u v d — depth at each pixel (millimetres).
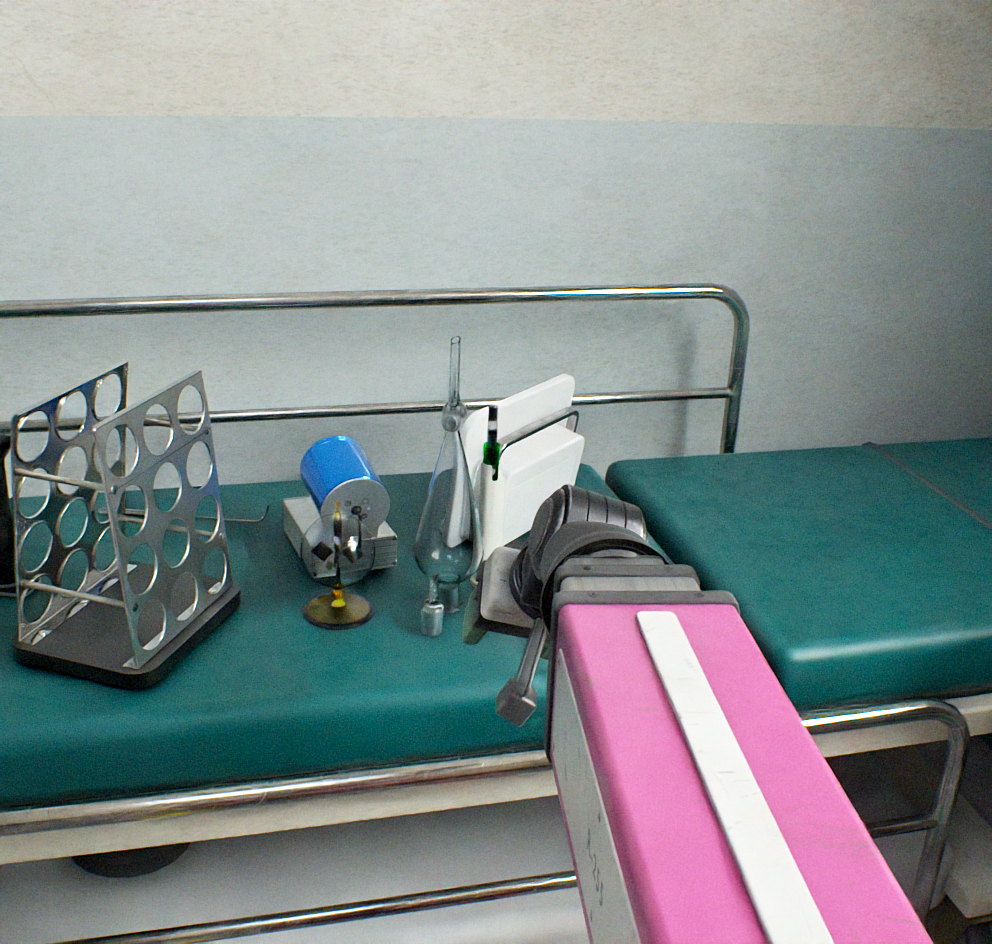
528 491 1463
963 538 1562
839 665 1301
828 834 471
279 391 1757
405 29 1609
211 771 1148
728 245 1851
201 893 1401
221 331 1702
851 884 442
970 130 1882
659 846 461
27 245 1590
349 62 1607
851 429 2039
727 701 568
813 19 1747
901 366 2017
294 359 1744
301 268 1697
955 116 1866
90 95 1540
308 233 1680
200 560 1249
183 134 1588
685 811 483
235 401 1746
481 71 1656
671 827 473
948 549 1529
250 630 1273
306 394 1769
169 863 1445
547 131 1711
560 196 1753
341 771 1145
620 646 618
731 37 1727
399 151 1669
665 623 638
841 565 1474
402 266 1733
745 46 1737
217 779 1157
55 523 1205
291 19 1567
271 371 1743
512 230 1754
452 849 1493
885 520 1605
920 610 1375
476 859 1478
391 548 1399
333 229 1687
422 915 1385
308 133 1629
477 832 1525
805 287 1913
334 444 1393
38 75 1515
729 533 1547
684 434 1959
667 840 464
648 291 1730
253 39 1565
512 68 1665
